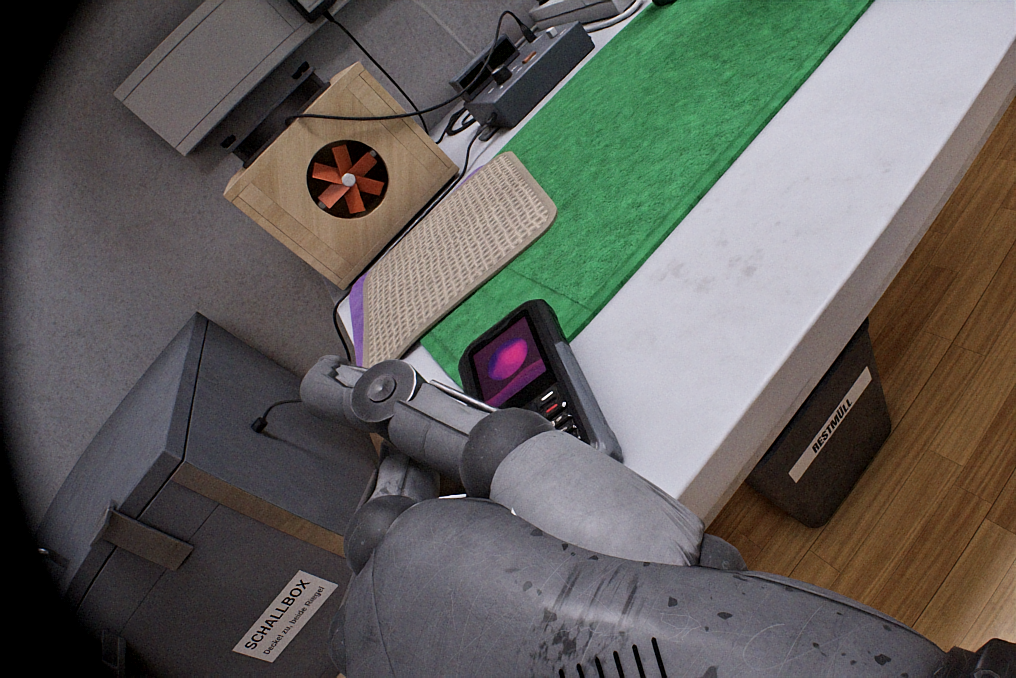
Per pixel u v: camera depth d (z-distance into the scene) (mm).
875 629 71
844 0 350
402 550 88
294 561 468
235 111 671
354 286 540
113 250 636
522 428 108
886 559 809
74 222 599
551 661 72
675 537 86
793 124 301
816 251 234
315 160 646
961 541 763
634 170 362
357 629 87
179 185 660
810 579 855
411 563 85
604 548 84
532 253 371
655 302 273
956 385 910
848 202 241
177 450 395
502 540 86
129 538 376
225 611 443
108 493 415
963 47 260
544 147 484
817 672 65
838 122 279
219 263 716
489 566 82
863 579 810
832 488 852
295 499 478
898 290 1094
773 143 300
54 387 630
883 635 70
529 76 571
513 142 541
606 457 103
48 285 598
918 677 64
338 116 495
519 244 383
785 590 78
